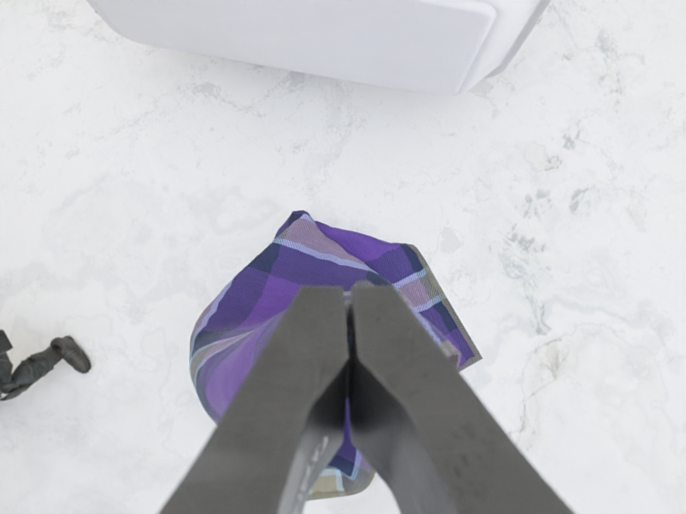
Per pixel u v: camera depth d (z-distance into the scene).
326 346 0.108
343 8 0.255
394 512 0.347
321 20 0.270
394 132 0.403
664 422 0.362
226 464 0.088
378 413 0.107
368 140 0.402
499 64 0.330
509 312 0.376
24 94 0.405
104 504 0.346
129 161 0.395
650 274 0.383
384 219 0.389
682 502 0.351
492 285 0.380
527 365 0.369
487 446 0.093
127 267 0.379
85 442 0.354
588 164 0.400
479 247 0.386
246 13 0.277
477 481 0.088
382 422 0.107
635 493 0.352
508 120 0.407
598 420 0.362
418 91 0.339
